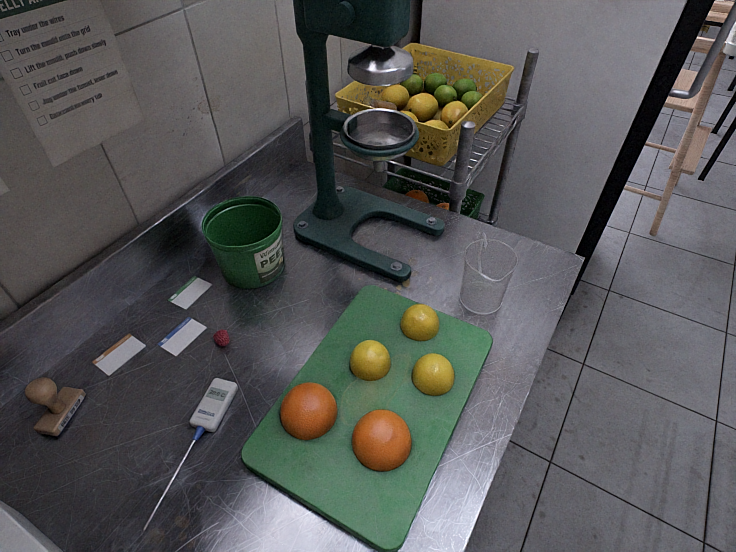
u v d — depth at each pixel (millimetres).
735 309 1844
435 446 589
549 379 1640
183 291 790
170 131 762
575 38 1110
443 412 620
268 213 807
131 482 582
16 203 606
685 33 1006
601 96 1158
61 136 621
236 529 544
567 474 1421
